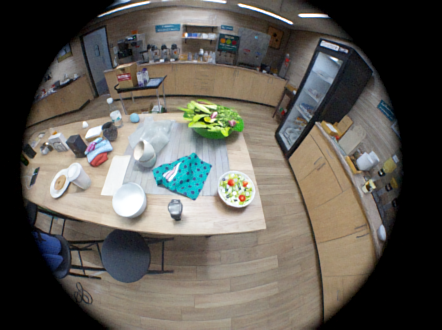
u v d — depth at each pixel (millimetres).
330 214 1040
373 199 660
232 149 679
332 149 1071
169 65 2189
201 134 647
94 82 2524
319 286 874
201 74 2440
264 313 758
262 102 3056
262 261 1122
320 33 1086
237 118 667
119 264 481
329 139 1082
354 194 772
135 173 524
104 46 2362
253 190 486
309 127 1426
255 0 939
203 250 1157
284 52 2306
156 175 522
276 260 1127
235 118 666
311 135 1392
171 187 491
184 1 1191
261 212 492
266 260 1129
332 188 1061
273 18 1460
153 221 424
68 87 1707
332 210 1022
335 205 992
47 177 403
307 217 1457
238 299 870
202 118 638
